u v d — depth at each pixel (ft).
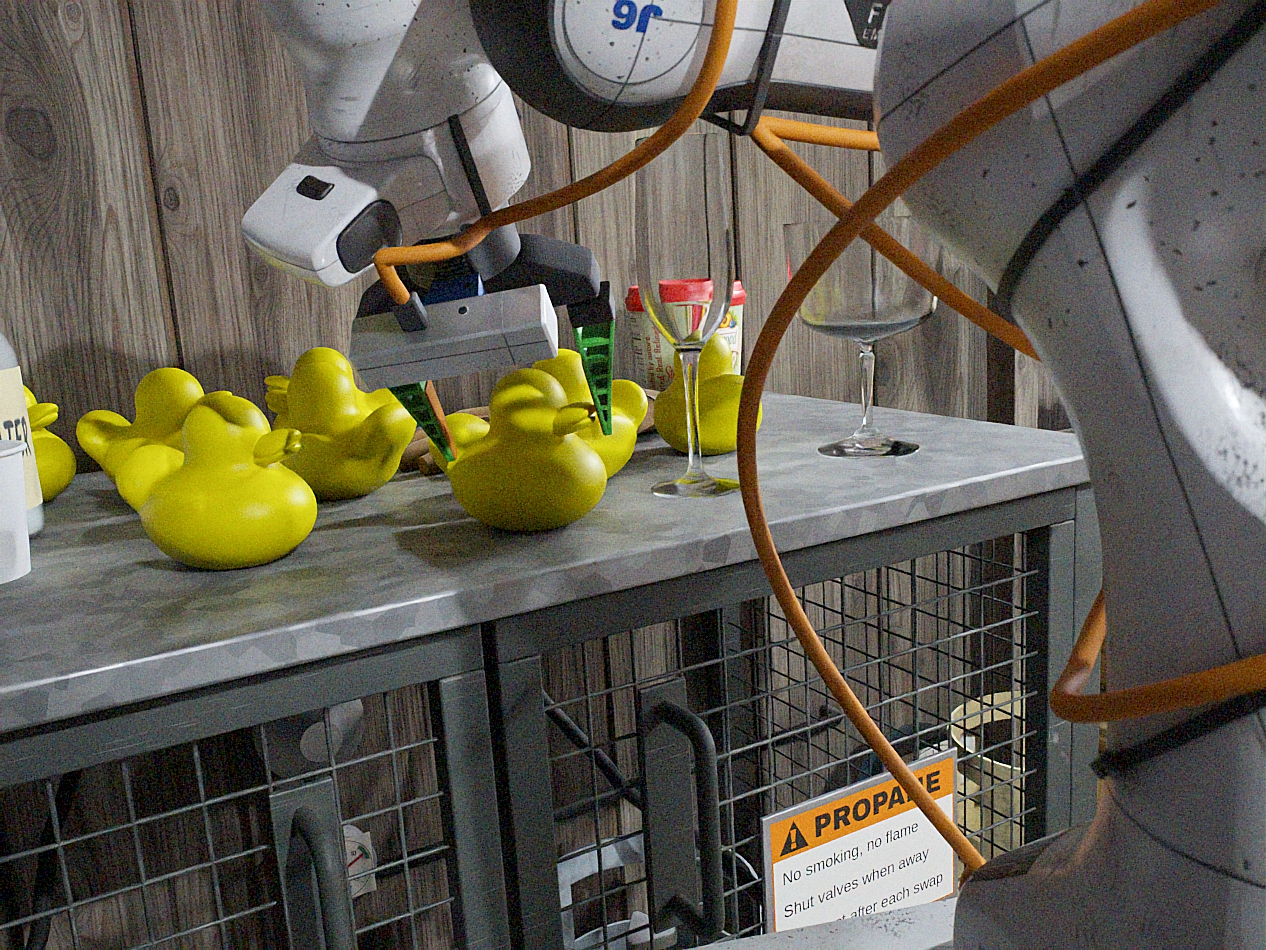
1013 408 4.433
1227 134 0.804
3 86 2.822
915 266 1.415
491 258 1.751
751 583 2.146
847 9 1.347
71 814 3.148
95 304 2.996
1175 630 0.897
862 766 4.284
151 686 1.569
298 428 2.447
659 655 4.071
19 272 2.897
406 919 3.719
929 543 2.367
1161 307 0.863
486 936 1.966
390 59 1.484
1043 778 2.686
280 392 2.532
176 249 3.076
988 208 0.966
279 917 3.498
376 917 3.663
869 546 2.283
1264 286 0.868
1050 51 0.876
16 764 1.552
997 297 1.018
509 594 1.827
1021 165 0.916
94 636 1.657
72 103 2.903
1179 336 0.859
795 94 1.399
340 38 1.452
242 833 3.422
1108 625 1.007
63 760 1.581
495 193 1.646
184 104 3.034
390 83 1.505
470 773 1.904
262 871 3.449
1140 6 0.796
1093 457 0.963
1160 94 0.824
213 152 3.088
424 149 1.557
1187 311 0.858
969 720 4.002
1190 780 0.904
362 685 1.786
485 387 3.587
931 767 2.446
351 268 1.561
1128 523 0.929
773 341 1.226
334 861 1.655
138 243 3.027
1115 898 1.015
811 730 4.321
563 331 3.695
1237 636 0.851
